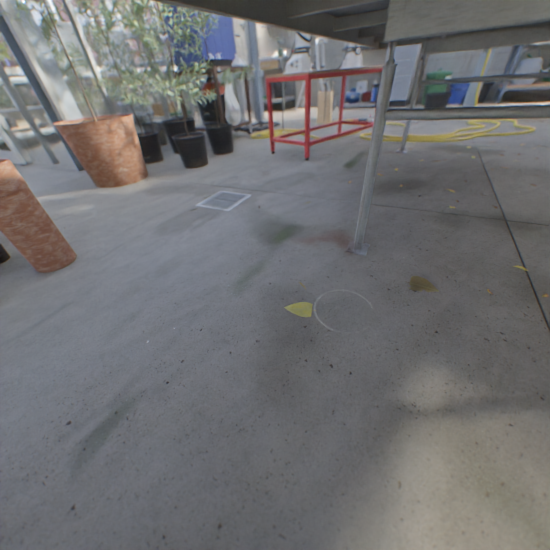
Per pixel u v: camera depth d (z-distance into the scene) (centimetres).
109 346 68.4
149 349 66.6
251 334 68.1
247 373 59.1
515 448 44.1
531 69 339.2
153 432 50.4
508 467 42.1
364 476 42.6
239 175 184.1
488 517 37.7
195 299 80.9
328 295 77.9
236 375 58.9
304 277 85.6
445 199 126.2
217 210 136.3
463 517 37.9
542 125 240.1
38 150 343.3
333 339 64.9
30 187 199.7
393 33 56.9
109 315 78.0
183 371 60.7
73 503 42.6
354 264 89.4
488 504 38.8
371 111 409.8
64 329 74.6
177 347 66.5
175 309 77.9
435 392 52.6
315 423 49.6
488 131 234.0
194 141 195.3
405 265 86.8
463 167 162.1
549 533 36.0
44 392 59.1
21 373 63.7
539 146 186.5
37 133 229.7
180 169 209.6
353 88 452.9
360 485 41.7
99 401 56.4
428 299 73.5
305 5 76.1
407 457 44.2
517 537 35.9
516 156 171.9
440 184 142.3
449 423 47.9
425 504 39.3
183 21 162.2
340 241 102.2
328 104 330.7
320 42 459.2
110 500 42.5
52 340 71.6
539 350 58.3
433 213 115.4
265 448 46.8
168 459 46.6
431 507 39.0
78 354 67.0
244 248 103.3
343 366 58.7
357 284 80.9
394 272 84.3
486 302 71.0
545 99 373.5
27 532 40.1
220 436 49.0
